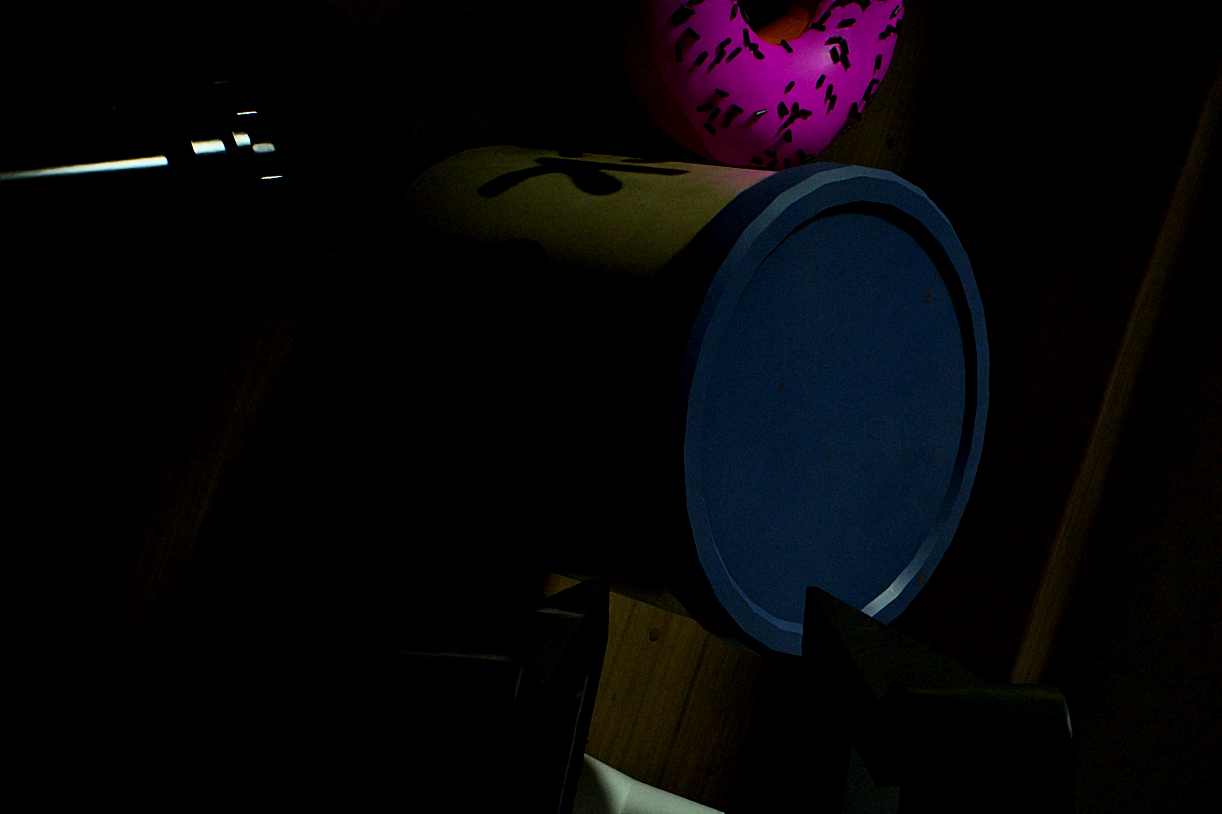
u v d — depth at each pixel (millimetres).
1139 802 595
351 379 480
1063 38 629
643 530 437
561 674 258
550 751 274
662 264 426
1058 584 602
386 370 471
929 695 234
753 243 416
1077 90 622
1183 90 603
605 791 533
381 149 480
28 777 450
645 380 416
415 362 464
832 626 280
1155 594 605
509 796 228
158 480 456
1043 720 235
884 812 275
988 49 643
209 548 471
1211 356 609
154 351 447
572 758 275
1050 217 619
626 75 516
